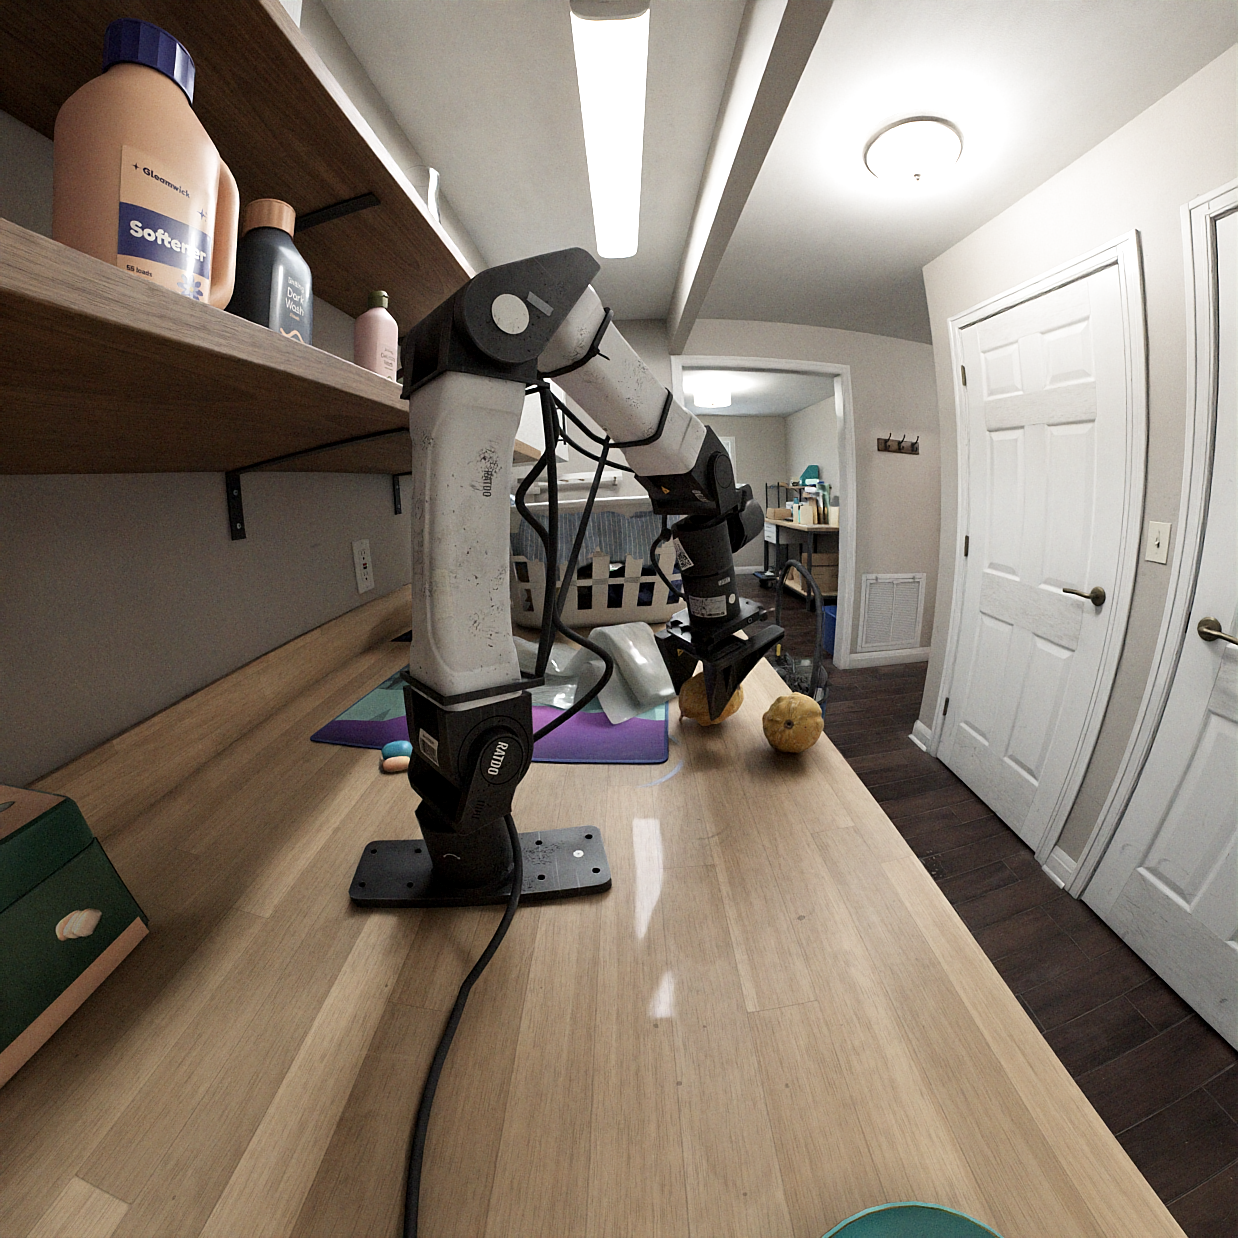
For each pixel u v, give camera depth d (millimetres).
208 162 163
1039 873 1113
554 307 245
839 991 195
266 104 219
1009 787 1404
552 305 244
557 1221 94
